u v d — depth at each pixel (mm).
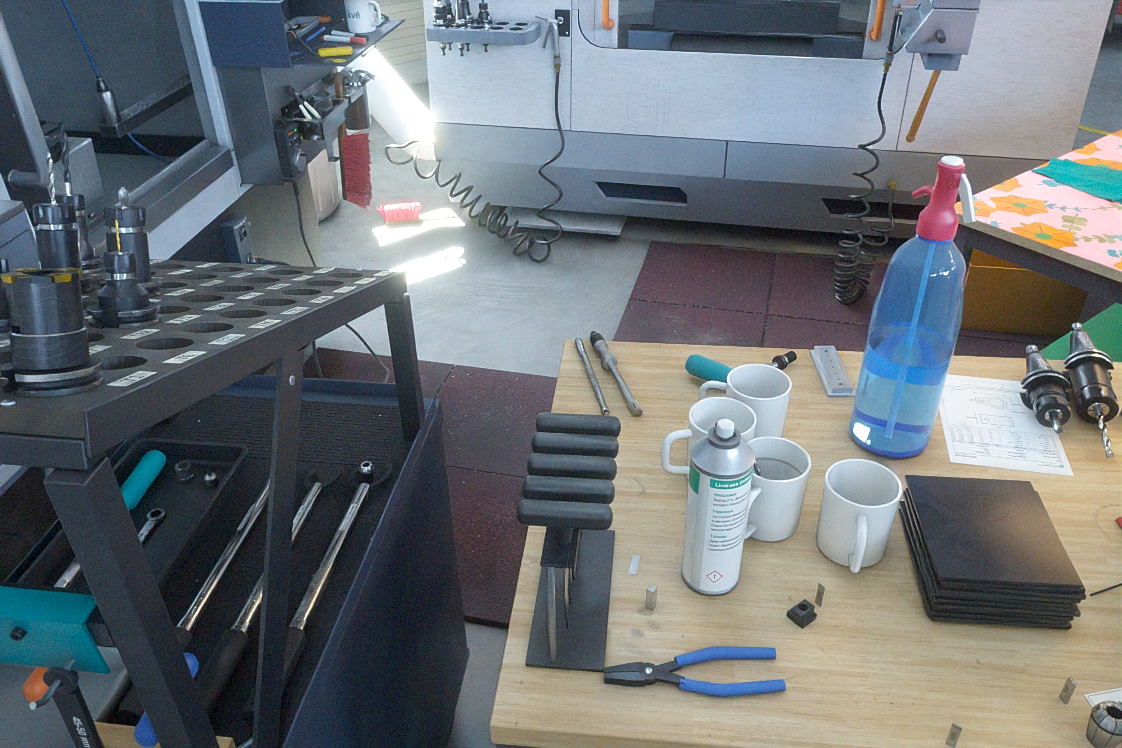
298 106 2573
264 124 2439
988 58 2990
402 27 5476
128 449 1327
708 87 3241
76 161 2344
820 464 1172
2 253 1432
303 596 1109
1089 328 2686
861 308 3232
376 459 1349
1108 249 1735
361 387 1485
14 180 1762
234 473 1296
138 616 655
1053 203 1917
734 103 3246
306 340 924
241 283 1108
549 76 3355
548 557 838
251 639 1077
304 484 1308
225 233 2488
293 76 2533
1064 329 3035
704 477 904
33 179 1755
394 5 5383
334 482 1287
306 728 986
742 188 3426
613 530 1071
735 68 3190
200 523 1199
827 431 1229
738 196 3471
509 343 3119
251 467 1342
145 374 680
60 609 672
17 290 606
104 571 629
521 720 866
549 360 3026
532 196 3725
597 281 3480
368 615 1175
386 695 1276
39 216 981
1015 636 938
